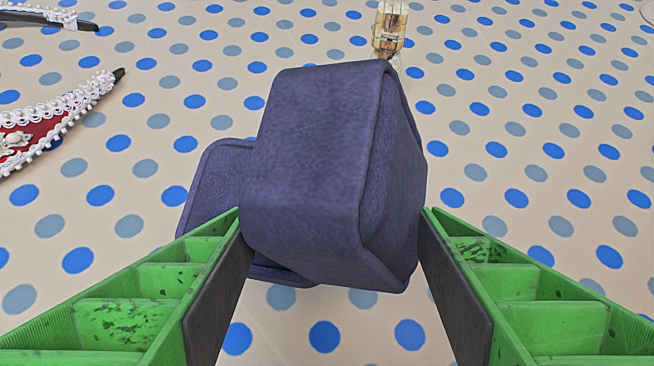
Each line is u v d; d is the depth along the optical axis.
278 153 0.108
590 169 0.289
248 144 0.182
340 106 0.106
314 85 0.113
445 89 0.332
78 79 0.307
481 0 0.427
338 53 0.351
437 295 0.103
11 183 0.246
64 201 0.241
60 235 0.227
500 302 0.074
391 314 0.214
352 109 0.104
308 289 0.219
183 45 0.342
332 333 0.205
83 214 0.236
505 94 0.334
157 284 0.090
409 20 0.392
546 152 0.296
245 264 0.117
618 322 0.071
